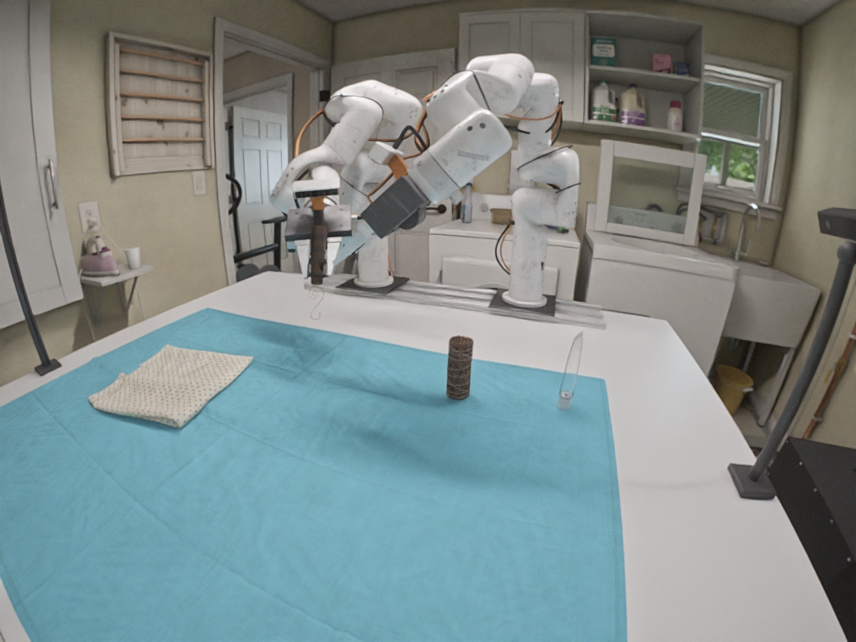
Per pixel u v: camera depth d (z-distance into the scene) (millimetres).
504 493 395
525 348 766
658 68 1440
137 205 1191
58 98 751
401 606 262
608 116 1610
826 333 259
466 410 556
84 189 950
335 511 364
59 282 852
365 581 285
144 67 1016
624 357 724
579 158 1940
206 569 269
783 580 222
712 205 1720
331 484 403
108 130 965
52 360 595
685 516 331
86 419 447
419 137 507
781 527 281
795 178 1402
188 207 1452
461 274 1609
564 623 239
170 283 1435
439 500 387
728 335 1458
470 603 266
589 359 717
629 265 1374
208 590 249
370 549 320
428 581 288
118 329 1198
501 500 385
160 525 304
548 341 800
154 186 1249
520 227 883
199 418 496
